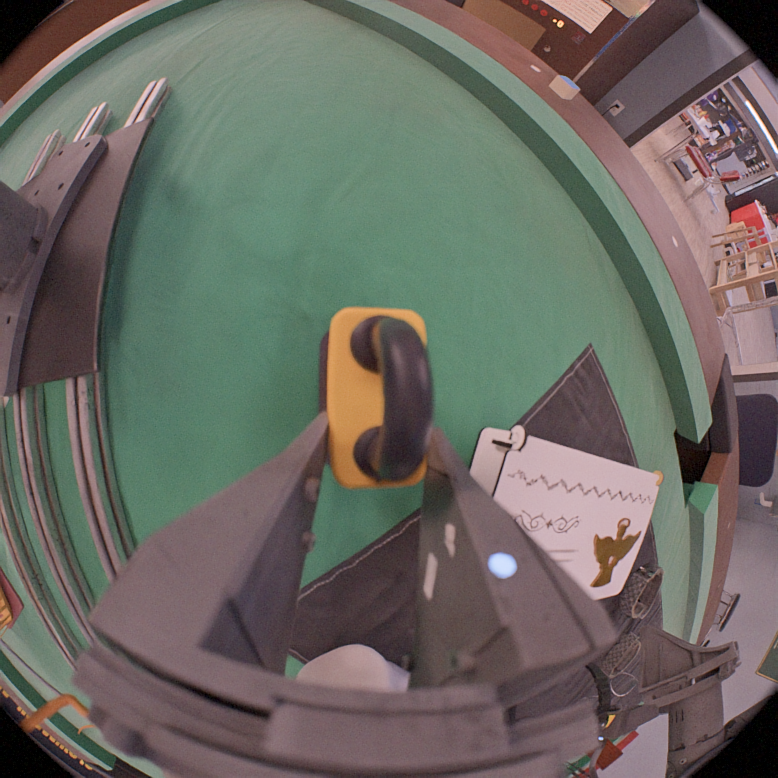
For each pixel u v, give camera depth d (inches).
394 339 2.49
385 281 6.48
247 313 5.88
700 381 7.22
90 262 4.16
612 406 7.70
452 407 6.64
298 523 2.69
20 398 3.80
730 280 59.92
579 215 7.97
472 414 6.73
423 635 2.52
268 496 2.14
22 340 3.56
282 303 6.03
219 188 5.79
